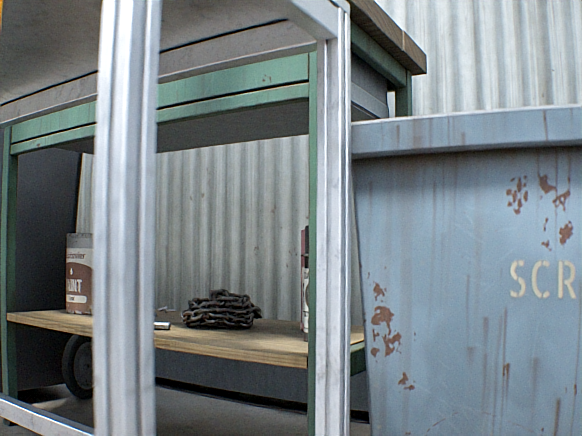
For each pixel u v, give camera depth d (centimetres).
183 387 237.4
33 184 190.3
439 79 179.2
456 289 87.6
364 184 95.0
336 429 83.2
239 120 148.0
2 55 98.8
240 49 94.1
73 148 182.1
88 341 208.2
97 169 48.5
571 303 78.2
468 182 86.0
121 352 46.4
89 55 103.5
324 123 85.6
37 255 192.9
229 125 153.7
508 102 167.4
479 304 85.7
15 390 165.7
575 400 78.0
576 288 77.8
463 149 84.4
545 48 162.2
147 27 49.3
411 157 90.6
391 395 93.7
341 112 84.7
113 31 48.5
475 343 86.2
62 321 151.5
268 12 87.3
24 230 187.7
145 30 49.4
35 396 203.4
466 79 175.1
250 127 156.1
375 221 94.2
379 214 93.8
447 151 86.4
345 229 86.0
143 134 49.0
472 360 86.5
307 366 109.0
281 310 207.7
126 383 46.6
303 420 192.5
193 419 190.1
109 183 48.4
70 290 173.7
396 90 152.4
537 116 78.1
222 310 147.3
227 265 221.0
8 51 97.1
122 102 47.1
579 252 77.4
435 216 89.0
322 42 86.1
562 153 78.2
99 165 48.4
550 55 160.6
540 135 77.9
